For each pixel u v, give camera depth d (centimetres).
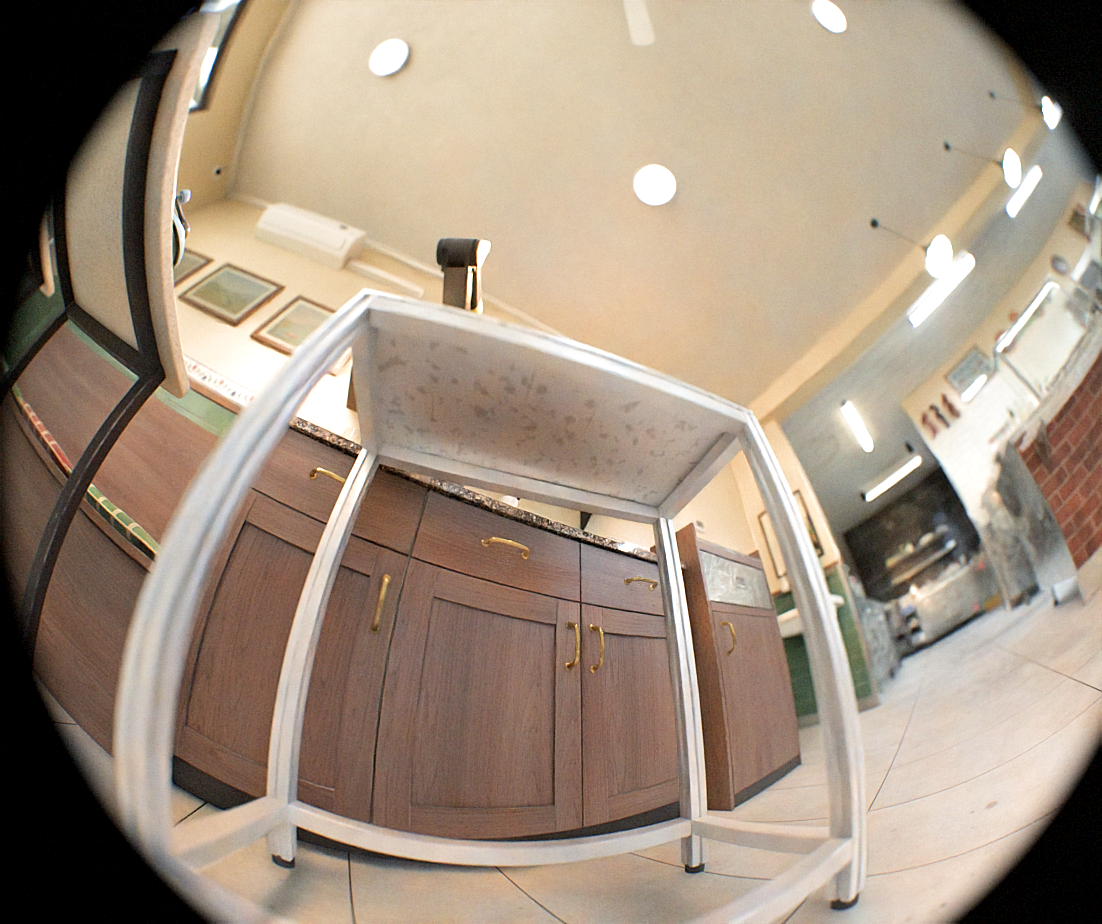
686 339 265.1
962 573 268.2
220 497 18.1
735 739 74.7
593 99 130.1
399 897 15.1
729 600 113.3
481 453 71.4
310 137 112.6
